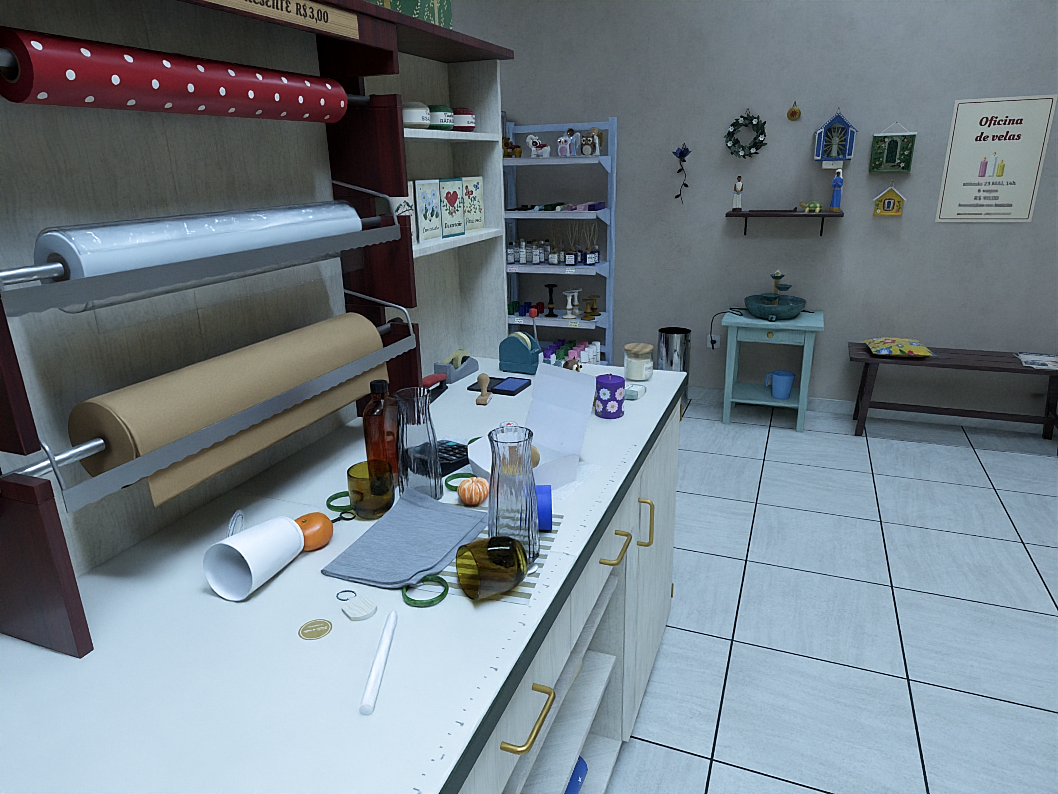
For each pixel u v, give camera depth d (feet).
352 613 3.111
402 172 4.795
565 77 13.680
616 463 4.623
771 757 5.941
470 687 2.690
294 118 4.053
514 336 6.549
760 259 13.353
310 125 4.763
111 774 2.354
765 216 12.454
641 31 12.927
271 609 3.195
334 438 5.169
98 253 2.921
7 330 2.515
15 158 3.046
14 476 2.750
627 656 5.447
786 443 12.329
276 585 3.377
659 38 12.850
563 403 4.502
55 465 2.734
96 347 3.473
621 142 13.655
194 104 3.350
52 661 2.902
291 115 3.992
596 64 13.393
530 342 6.698
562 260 14.196
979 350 12.338
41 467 2.896
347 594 3.290
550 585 3.318
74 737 2.512
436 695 2.654
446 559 3.527
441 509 4.009
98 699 2.687
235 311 4.293
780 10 12.021
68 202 3.276
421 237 5.580
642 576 5.525
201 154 3.948
